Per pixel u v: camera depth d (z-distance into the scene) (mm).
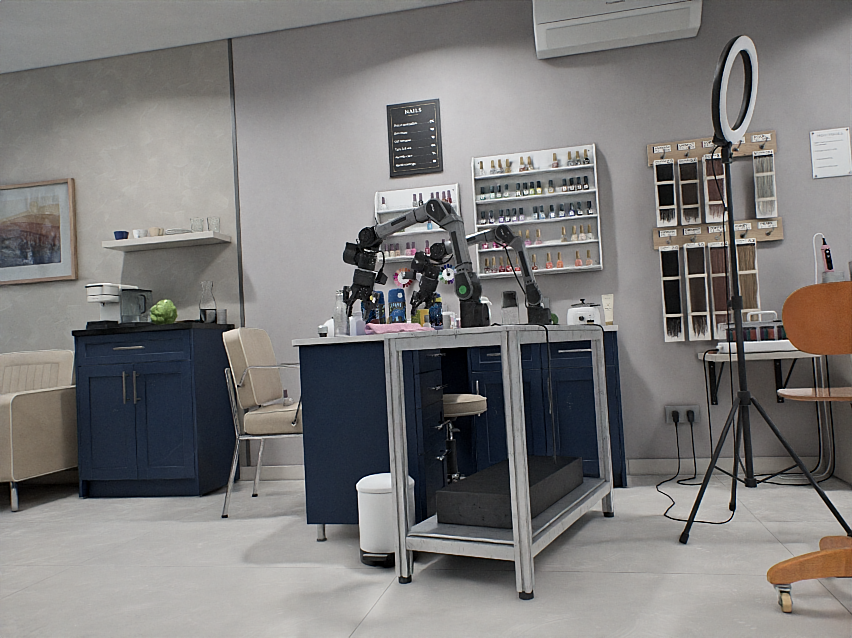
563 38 3504
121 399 3655
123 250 4118
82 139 4262
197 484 3540
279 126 3985
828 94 3373
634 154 3558
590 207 3560
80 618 1946
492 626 1724
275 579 2179
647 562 2148
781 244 3397
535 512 2175
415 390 2500
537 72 3677
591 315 3351
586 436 3257
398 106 3822
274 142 3989
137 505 3444
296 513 3068
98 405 3683
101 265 4209
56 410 3706
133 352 3648
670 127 3524
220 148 4062
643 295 3528
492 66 3729
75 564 2479
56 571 2409
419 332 2050
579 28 3463
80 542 2785
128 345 3655
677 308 3446
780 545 2251
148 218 4150
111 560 2502
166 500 3526
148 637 1781
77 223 4253
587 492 2491
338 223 3892
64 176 4282
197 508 3292
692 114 3503
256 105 4020
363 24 3894
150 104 4169
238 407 3990
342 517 2544
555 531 2100
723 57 2318
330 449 2562
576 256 3555
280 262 3960
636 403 3520
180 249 4099
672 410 3460
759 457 3381
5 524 3197
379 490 2251
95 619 1931
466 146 3747
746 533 2402
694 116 3501
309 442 2580
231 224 4033
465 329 1979
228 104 4058
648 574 2040
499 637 1658
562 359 3284
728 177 2461
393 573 2172
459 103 3762
